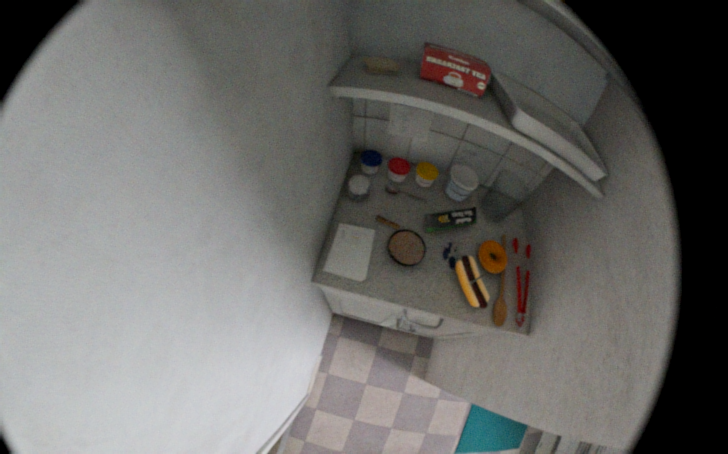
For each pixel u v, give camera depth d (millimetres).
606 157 139
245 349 294
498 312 476
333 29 242
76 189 56
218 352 226
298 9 140
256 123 185
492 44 198
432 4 175
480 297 461
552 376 290
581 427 123
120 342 100
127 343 106
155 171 103
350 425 1144
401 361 1240
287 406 705
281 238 330
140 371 117
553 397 256
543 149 227
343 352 1304
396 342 1283
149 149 93
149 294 123
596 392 129
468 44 234
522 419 327
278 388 524
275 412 552
